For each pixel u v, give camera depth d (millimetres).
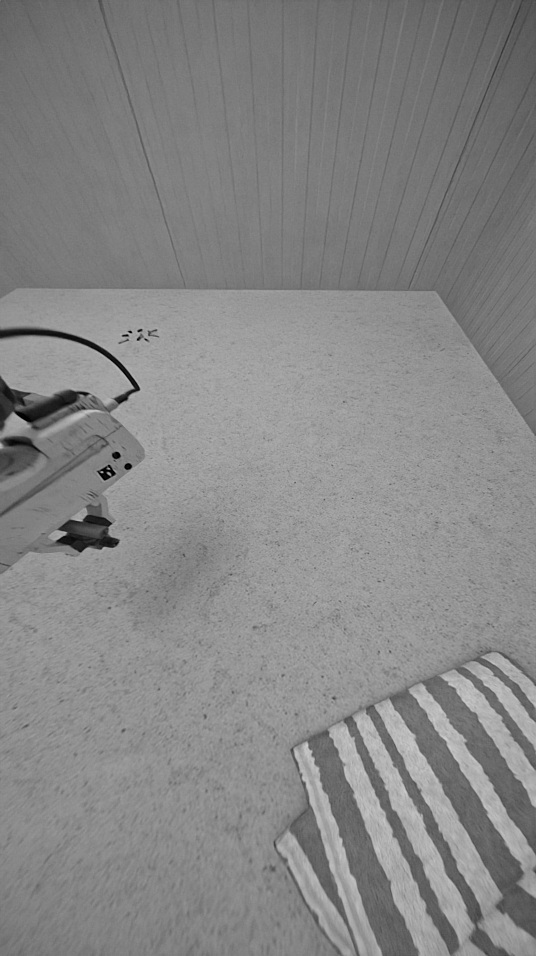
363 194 1084
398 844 195
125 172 1047
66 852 215
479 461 446
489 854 190
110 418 227
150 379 590
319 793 222
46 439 186
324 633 302
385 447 466
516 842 192
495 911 185
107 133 961
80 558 356
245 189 1080
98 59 831
